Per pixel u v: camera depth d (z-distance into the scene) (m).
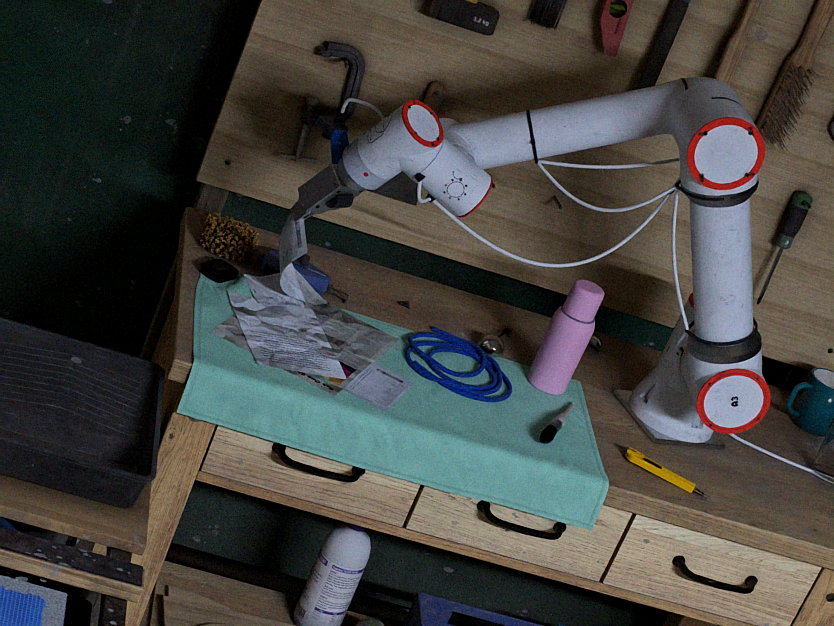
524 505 3.398
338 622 3.971
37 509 2.985
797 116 3.652
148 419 3.232
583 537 3.493
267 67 3.632
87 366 3.272
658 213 3.798
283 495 3.425
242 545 4.207
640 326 4.046
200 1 3.711
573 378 3.694
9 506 2.966
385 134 3.254
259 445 3.379
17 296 3.943
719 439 3.669
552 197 3.772
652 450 3.563
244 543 4.206
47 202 3.864
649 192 3.778
